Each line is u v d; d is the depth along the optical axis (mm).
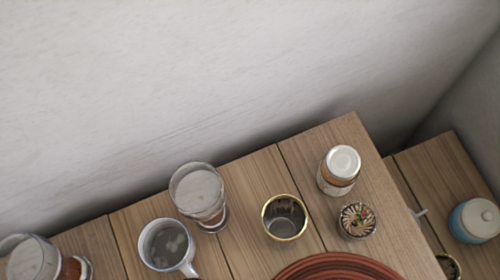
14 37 429
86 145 669
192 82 634
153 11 475
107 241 852
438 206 1165
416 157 1209
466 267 1114
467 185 1180
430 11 743
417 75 996
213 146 876
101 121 626
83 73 518
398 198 861
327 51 718
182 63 582
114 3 443
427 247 830
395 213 852
